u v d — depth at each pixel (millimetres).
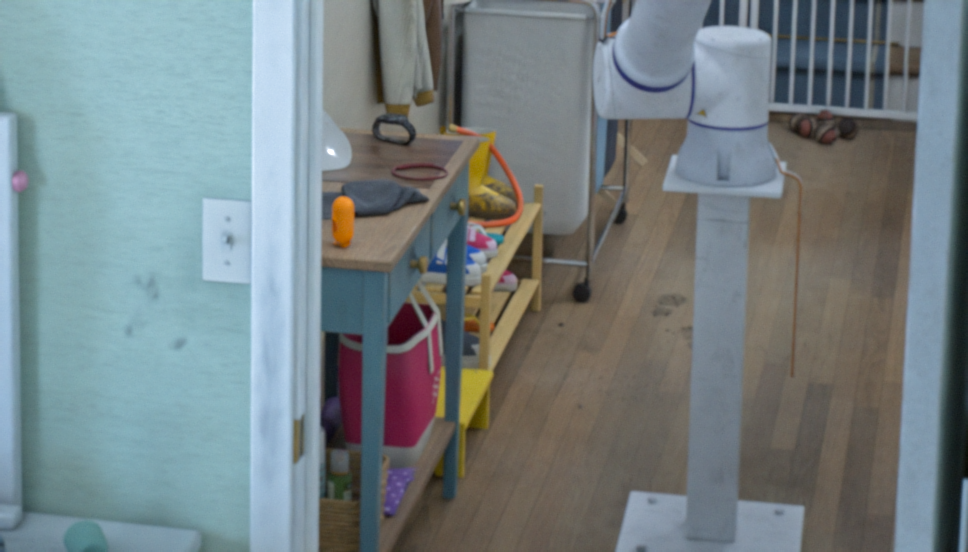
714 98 5641
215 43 3756
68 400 3913
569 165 7383
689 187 5657
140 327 3864
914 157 8845
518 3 7554
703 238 5739
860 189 8489
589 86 7378
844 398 6735
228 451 3867
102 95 3811
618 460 6340
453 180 5707
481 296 6568
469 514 6032
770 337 7164
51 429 3928
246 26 3741
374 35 6579
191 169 3800
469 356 6659
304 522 3900
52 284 3884
